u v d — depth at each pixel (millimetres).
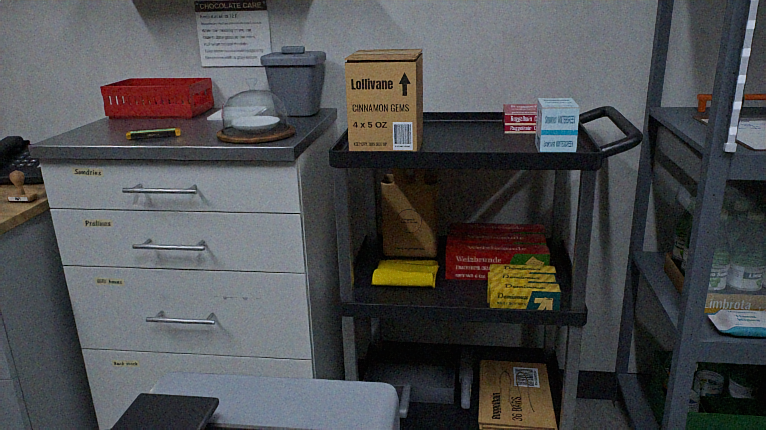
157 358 1580
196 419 268
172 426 264
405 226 1678
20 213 1463
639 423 1683
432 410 1647
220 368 1565
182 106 1624
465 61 1648
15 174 1513
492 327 1909
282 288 1463
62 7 1739
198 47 1728
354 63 1268
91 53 1774
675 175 1680
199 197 1409
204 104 1702
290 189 1374
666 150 1660
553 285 1397
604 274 1803
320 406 292
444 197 1786
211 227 1432
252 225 1416
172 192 1365
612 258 1783
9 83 1839
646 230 1742
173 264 1479
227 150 1340
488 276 1448
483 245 1581
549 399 1643
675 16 1546
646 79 1606
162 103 1632
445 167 1281
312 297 1511
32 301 1539
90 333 1580
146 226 1453
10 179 1517
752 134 1300
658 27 1528
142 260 1486
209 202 1410
